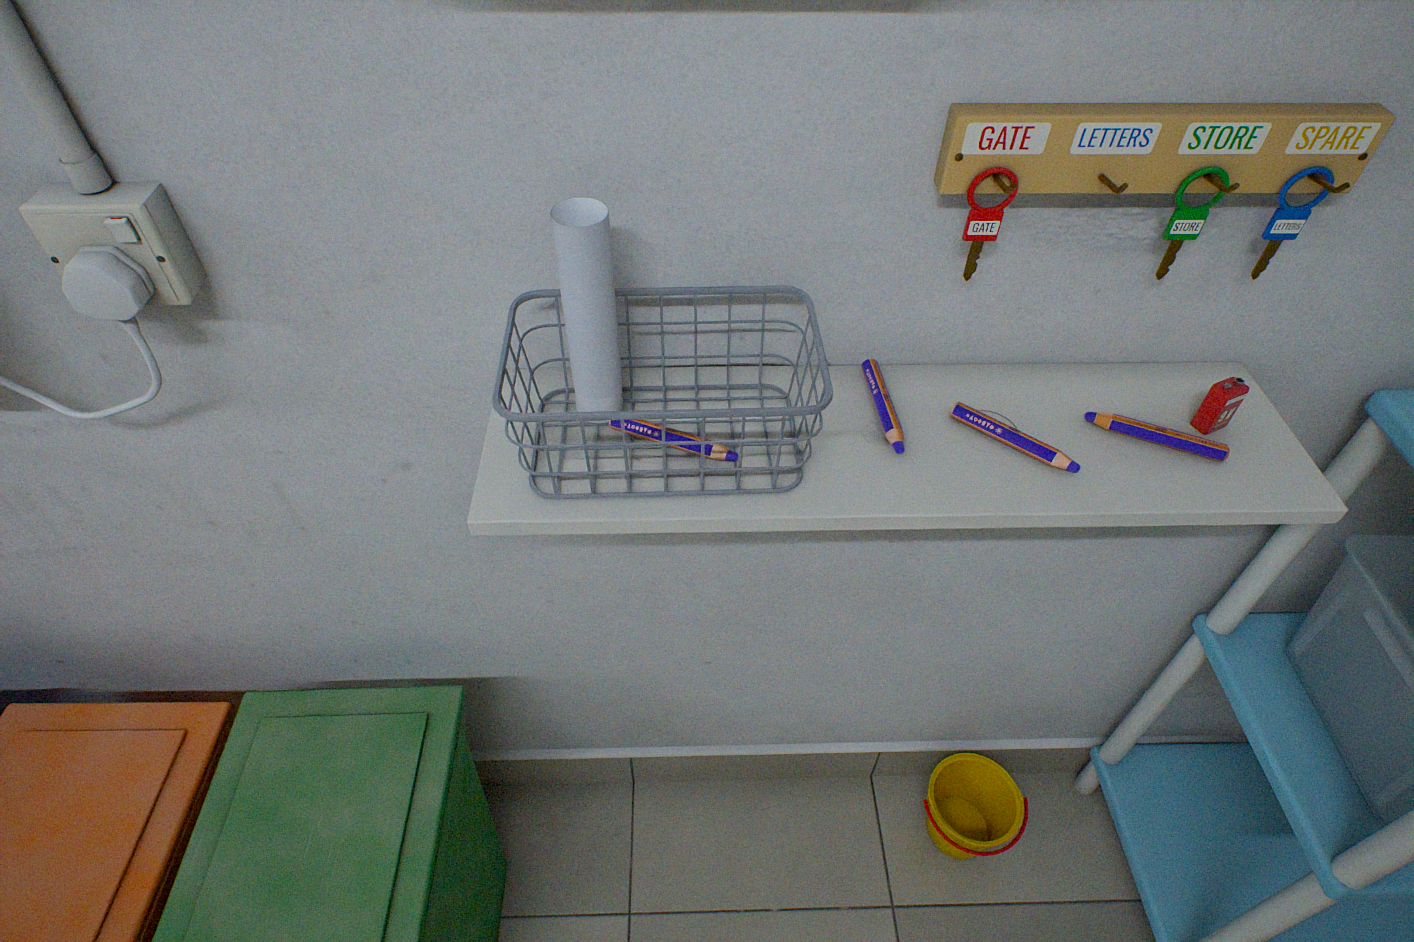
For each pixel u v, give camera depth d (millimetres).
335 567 965
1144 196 648
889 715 1274
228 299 693
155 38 545
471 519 633
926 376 752
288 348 732
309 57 556
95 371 745
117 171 610
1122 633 1118
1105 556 991
